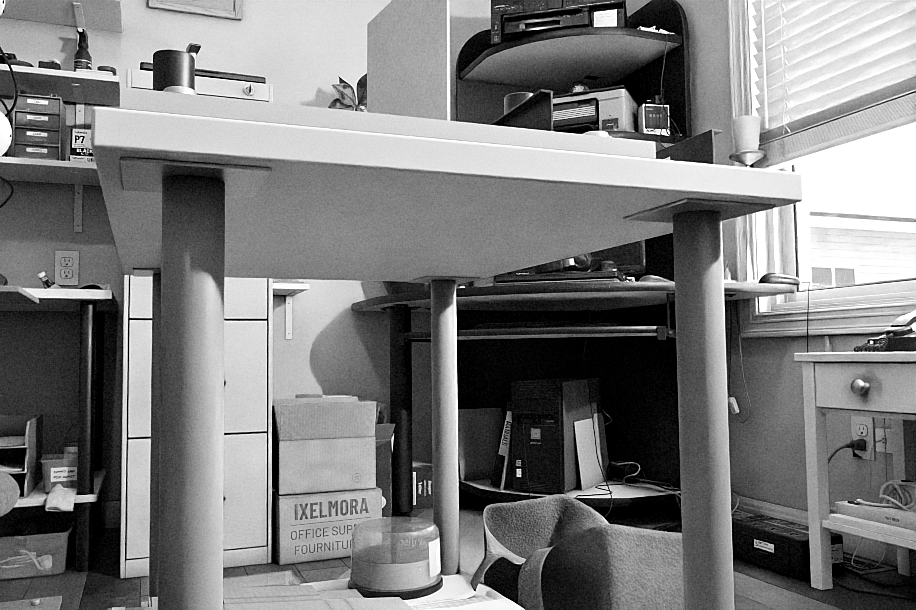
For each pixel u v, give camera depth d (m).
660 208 0.656
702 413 0.653
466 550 2.259
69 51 2.684
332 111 0.521
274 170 0.517
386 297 2.557
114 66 2.733
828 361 1.825
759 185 0.632
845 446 2.126
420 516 2.746
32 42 2.645
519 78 3.107
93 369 2.130
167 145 0.471
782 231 2.562
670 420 2.713
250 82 2.212
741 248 2.589
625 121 2.706
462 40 3.219
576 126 2.645
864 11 2.188
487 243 0.866
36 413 2.581
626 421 2.959
